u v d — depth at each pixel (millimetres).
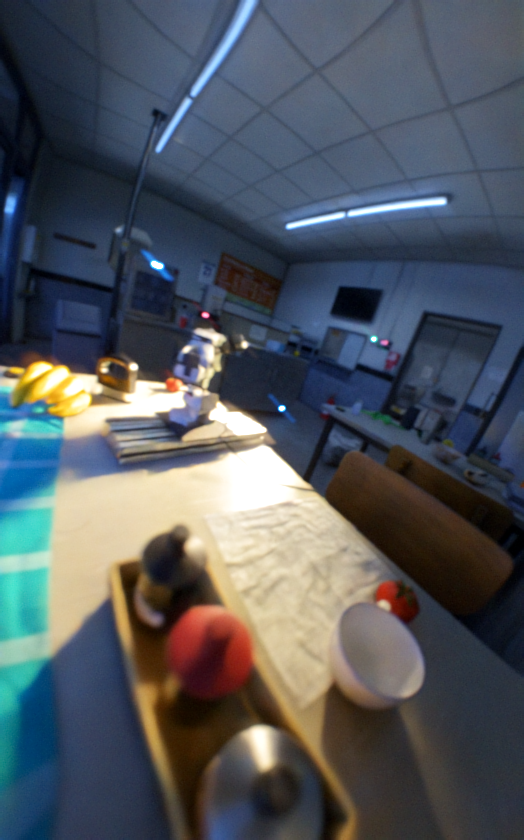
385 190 2069
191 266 4359
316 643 248
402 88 1015
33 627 176
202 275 4527
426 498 570
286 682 205
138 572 238
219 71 1204
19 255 2603
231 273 4804
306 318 4912
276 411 3449
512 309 2372
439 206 1980
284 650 233
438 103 1020
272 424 3174
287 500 491
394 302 3495
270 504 460
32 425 440
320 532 428
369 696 170
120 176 3110
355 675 179
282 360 3111
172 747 136
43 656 160
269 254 5053
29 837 87
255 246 4817
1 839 85
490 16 655
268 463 610
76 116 1781
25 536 249
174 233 3958
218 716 164
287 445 2685
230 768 102
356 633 254
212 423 611
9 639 159
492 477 1184
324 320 4545
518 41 682
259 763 106
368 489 675
